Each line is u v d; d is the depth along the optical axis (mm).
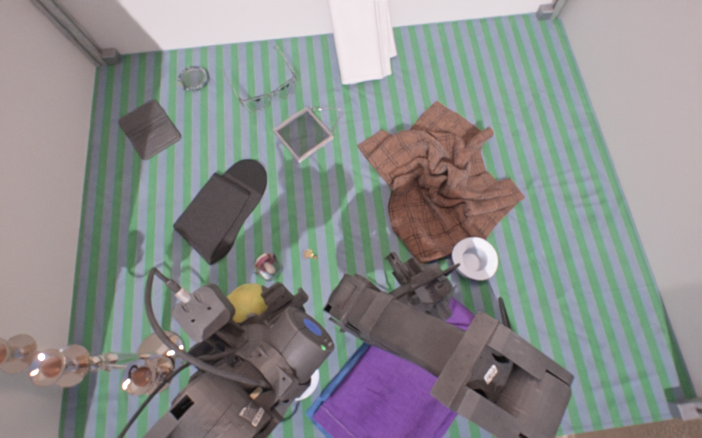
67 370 479
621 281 764
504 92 898
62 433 677
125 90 896
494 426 321
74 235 776
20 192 660
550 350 723
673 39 658
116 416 686
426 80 908
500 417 324
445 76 911
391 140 795
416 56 929
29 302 651
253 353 342
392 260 653
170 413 282
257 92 896
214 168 836
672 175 694
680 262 700
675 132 677
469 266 767
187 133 862
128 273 765
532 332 733
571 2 917
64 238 748
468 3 917
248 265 771
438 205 803
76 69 845
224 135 860
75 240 777
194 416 282
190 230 778
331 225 797
